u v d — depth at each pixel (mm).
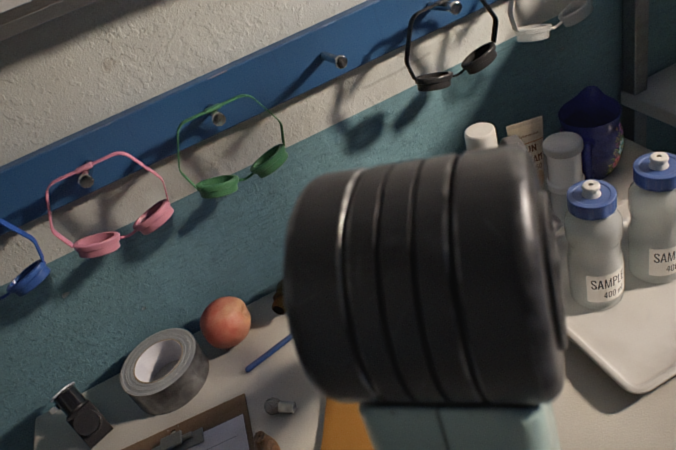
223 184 788
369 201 216
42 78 723
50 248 831
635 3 977
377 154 970
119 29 730
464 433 230
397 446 245
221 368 910
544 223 205
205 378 900
